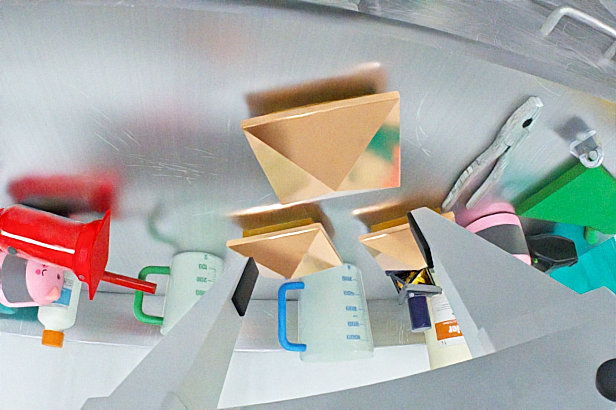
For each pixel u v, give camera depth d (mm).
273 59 248
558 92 275
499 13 345
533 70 265
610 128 314
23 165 323
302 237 426
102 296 651
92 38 217
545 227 510
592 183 377
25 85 241
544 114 299
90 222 394
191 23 218
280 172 309
